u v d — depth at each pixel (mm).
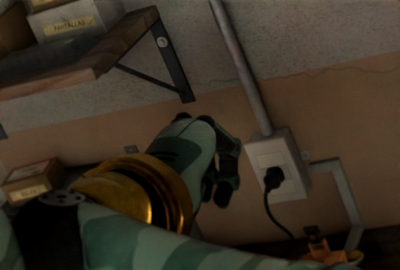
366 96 1284
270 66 1321
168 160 515
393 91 1265
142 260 371
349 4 1235
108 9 1314
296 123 1345
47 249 397
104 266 378
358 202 1365
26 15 1420
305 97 1321
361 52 1258
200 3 1319
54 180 1451
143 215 453
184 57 1368
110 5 1321
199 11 1325
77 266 399
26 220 406
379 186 1339
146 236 383
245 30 1311
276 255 1398
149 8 1336
